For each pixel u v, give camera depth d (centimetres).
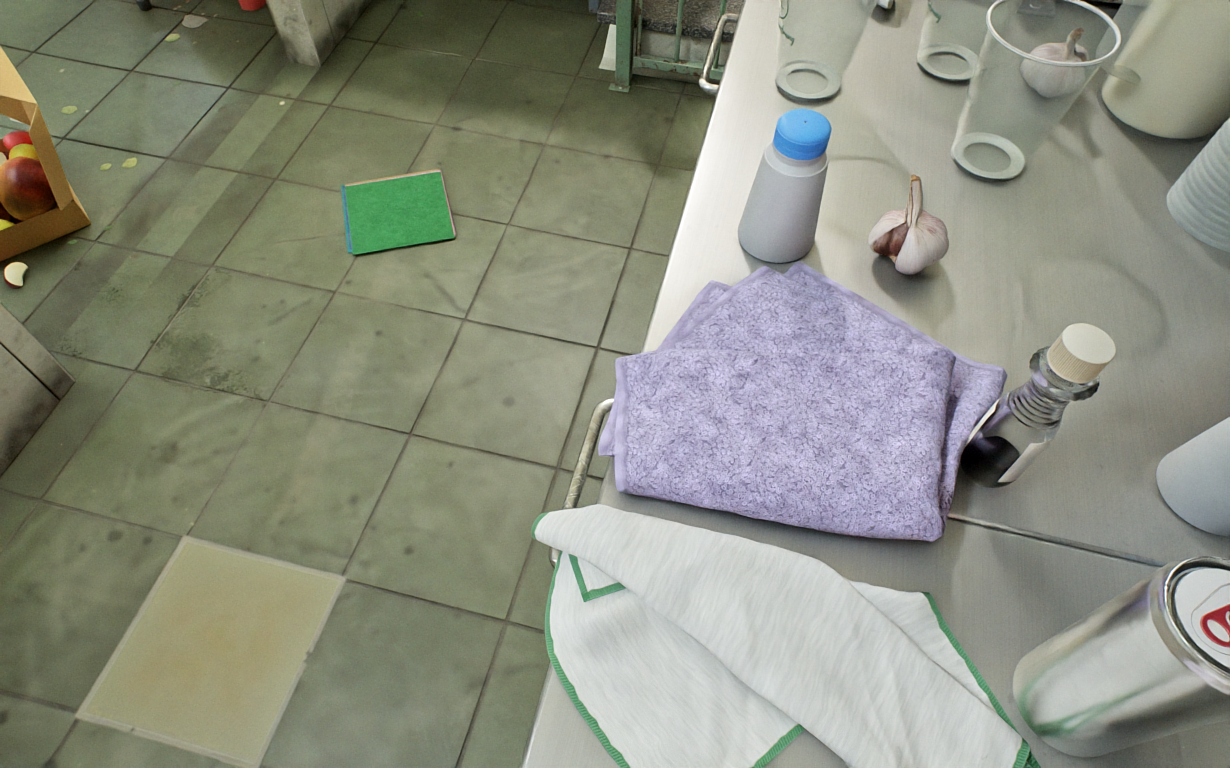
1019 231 64.3
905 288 60.8
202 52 223.8
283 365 162.3
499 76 218.1
